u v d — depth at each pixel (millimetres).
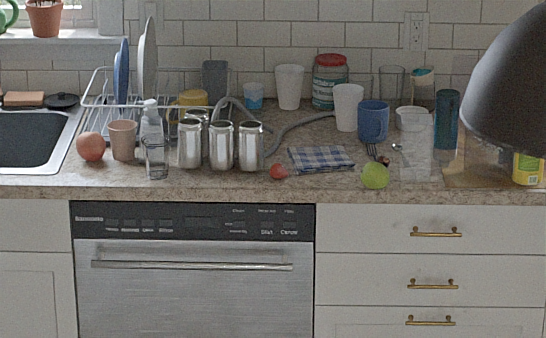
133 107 3495
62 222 3352
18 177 3346
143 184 3306
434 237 3333
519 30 1484
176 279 3401
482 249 3342
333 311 3426
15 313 3470
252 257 3369
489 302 3401
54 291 3432
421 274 3375
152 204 3318
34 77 3863
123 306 3438
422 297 3401
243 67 3830
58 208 3336
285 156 3469
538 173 3282
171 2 3761
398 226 3324
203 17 3775
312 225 3326
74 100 3796
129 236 3355
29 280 3430
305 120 3678
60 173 3369
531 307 3408
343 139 3576
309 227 3328
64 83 3868
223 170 3361
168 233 3348
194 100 3518
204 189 3292
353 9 3751
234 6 3759
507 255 3348
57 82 3867
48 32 3777
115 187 3299
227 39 3799
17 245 3382
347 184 3306
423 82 3704
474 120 1497
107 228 3348
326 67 3822
